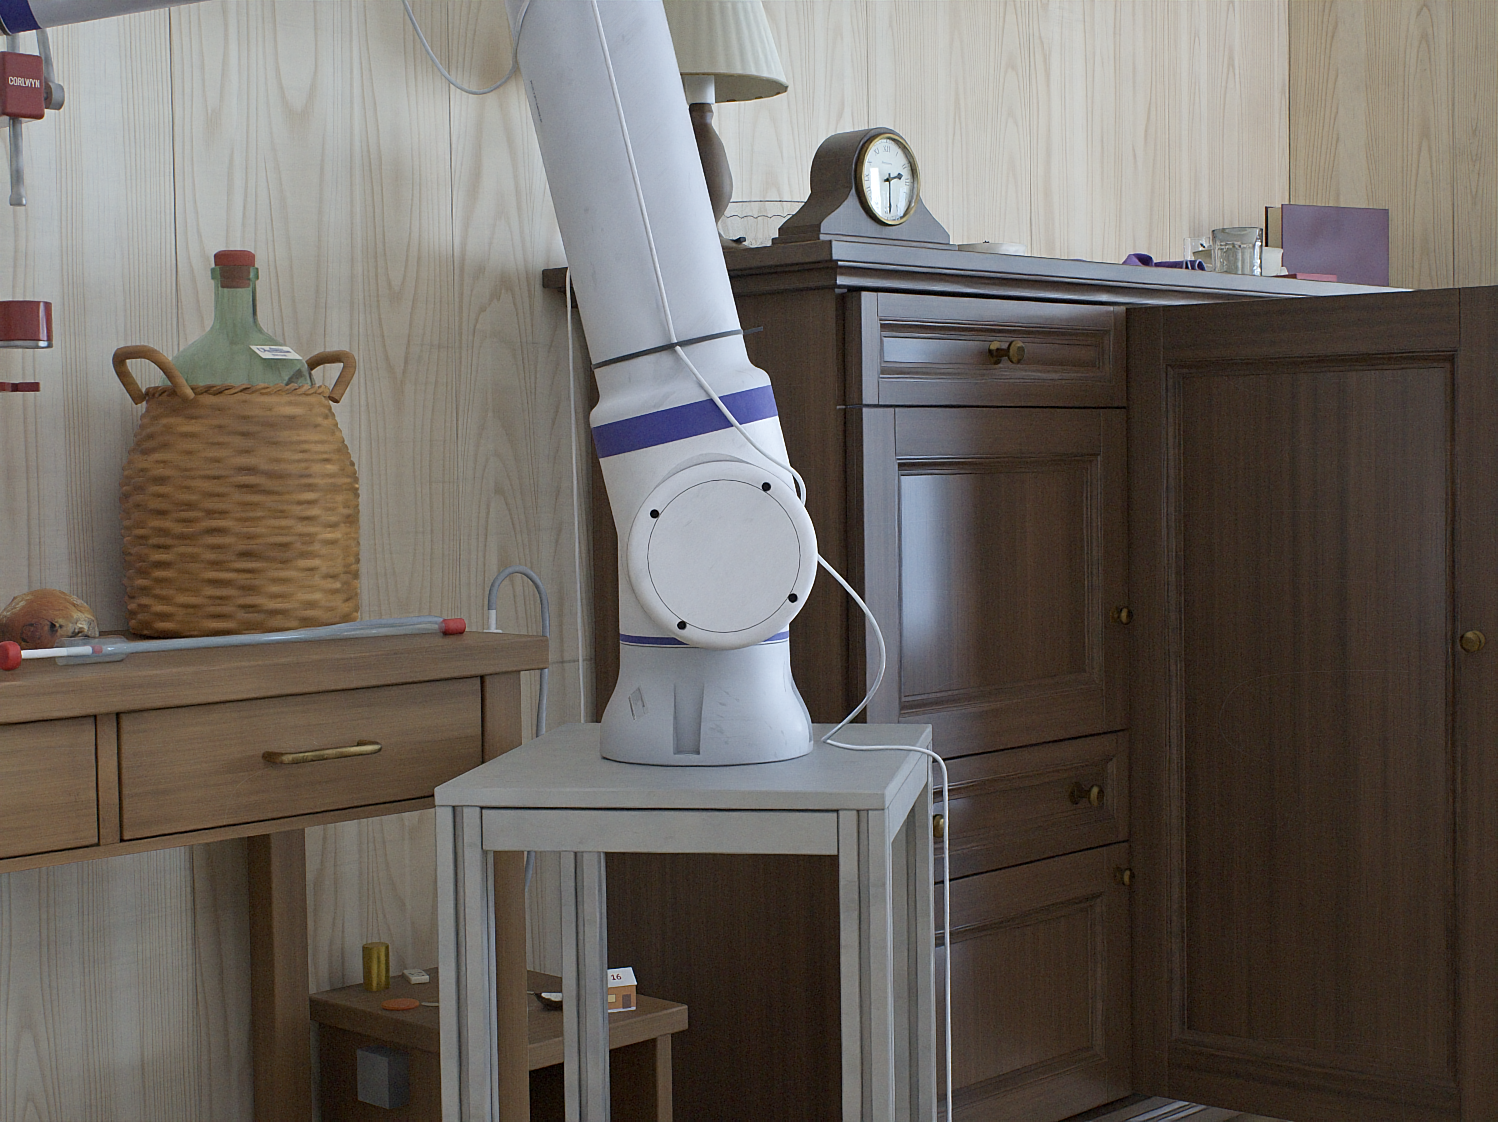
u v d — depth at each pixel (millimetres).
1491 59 4086
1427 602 2921
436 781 2349
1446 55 4145
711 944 2968
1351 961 3009
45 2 2006
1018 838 3003
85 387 2572
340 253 2816
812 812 1902
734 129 3301
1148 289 3160
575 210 1904
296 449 2439
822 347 2787
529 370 3036
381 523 2869
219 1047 2716
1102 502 3119
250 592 2415
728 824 1913
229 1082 2727
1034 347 3023
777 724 2080
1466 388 2864
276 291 2750
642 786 1936
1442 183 4162
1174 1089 3168
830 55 3444
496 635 2427
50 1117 2561
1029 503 3022
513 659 2377
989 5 3714
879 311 2781
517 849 1943
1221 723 3110
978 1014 2968
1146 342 3140
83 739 2062
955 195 3663
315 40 2783
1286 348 3013
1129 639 3179
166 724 2122
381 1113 2710
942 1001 2915
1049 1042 3079
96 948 2597
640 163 1885
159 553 2426
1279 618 3050
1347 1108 3009
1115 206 3975
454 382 2946
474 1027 1954
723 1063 2963
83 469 2573
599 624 3091
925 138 3607
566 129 1893
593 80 1879
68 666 2132
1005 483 2985
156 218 2632
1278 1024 3078
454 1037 1957
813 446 2805
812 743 2142
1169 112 4087
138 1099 2640
